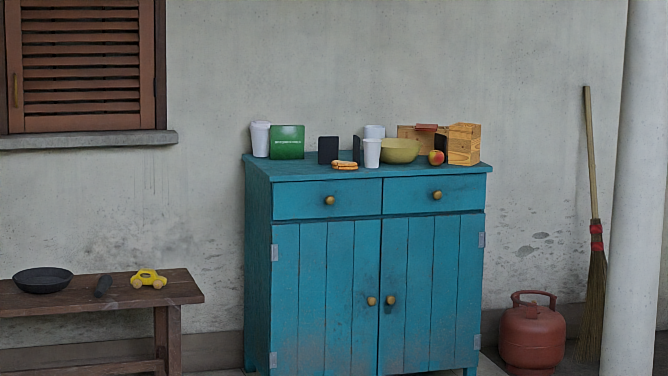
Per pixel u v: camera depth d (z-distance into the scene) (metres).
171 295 4.270
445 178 4.477
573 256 5.197
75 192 4.518
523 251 5.121
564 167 5.095
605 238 5.225
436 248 4.526
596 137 5.110
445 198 4.494
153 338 4.716
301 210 4.338
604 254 5.003
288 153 4.553
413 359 4.594
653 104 3.500
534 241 5.127
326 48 4.685
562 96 5.023
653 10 3.447
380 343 4.540
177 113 4.568
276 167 4.413
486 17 4.851
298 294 4.405
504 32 4.888
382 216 4.455
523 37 4.916
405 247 4.488
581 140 5.092
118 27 4.448
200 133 4.610
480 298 4.624
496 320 5.143
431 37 4.801
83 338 4.643
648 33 3.463
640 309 3.627
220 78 4.588
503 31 4.885
